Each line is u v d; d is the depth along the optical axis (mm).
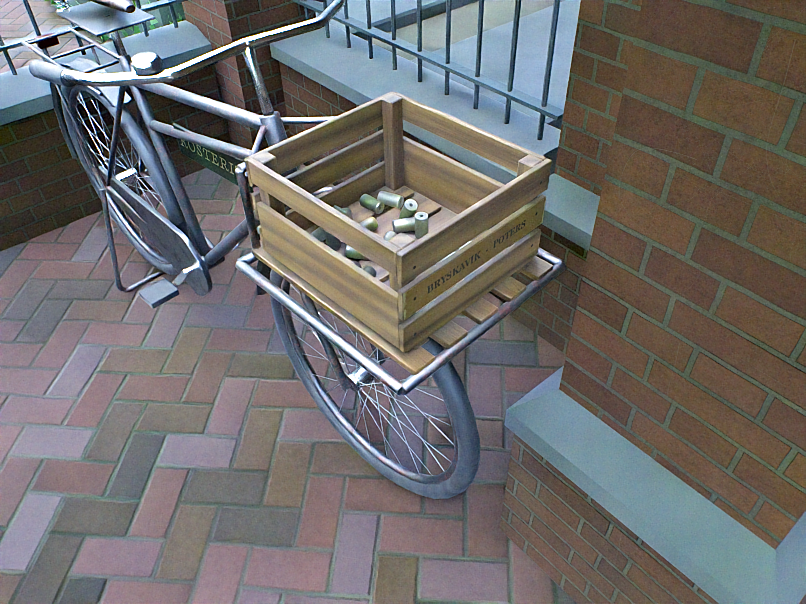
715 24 713
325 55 2396
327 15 1271
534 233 1115
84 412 1913
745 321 859
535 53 3390
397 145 1250
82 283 2329
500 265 1079
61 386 1987
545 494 1366
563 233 1769
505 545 1588
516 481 1437
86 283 2329
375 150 1255
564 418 1229
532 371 1983
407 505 1672
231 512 1670
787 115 700
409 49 2127
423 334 1008
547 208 1777
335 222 947
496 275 1086
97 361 2057
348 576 1543
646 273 949
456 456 1384
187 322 2173
